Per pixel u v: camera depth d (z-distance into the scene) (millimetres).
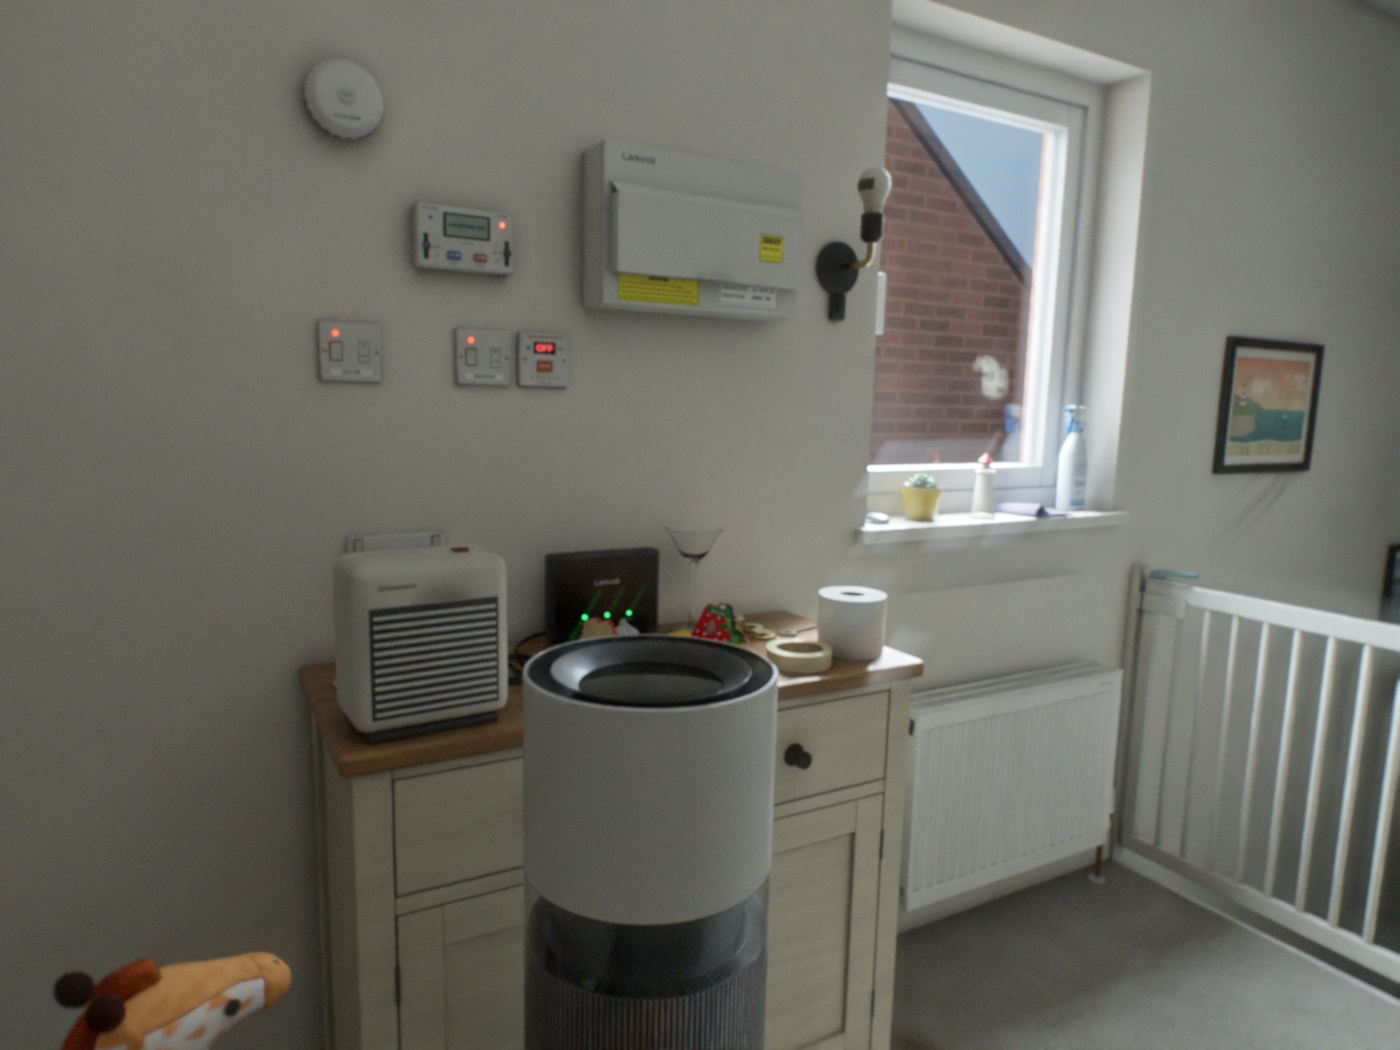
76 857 1257
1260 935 2111
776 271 1556
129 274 1195
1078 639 2286
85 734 1242
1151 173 2181
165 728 1290
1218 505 2511
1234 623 2137
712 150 1592
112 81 1158
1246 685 2712
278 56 1245
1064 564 2219
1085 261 2283
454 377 1424
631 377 1575
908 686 1475
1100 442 2299
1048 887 2300
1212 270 2352
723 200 1506
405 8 1316
